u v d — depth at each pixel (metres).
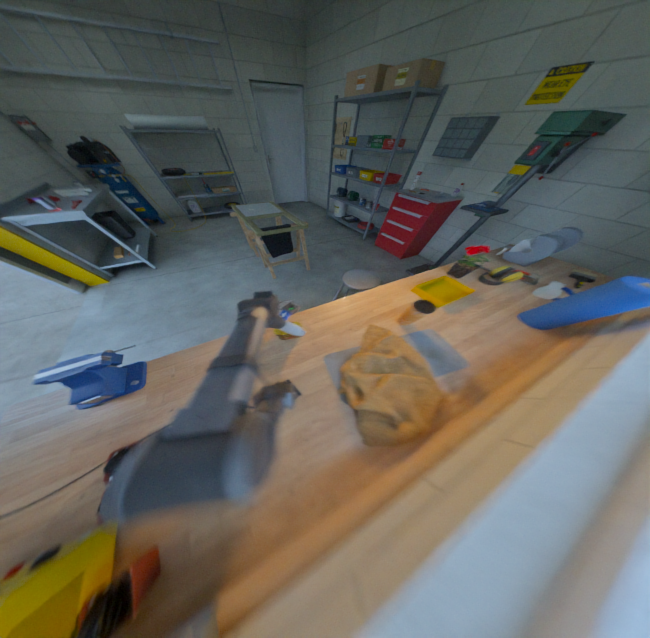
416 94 1.611
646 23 0.879
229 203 3.697
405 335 0.626
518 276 0.795
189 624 0.225
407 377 0.501
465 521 0.214
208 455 0.102
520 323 0.676
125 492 0.091
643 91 0.956
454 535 0.205
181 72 2.257
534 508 0.219
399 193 2.021
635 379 0.337
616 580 0.171
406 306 0.734
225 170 3.281
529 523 0.210
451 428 0.417
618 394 0.317
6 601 0.201
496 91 1.347
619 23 0.925
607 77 1.011
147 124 2.345
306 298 1.924
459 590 0.179
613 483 0.235
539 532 0.205
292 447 0.403
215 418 0.121
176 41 2.072
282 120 3.109
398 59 1.726
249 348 0.187
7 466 0.374
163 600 0.270
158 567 0.287
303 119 3.127
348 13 1.876
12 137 1.950
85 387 0.427
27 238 1.501
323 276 2.220
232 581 0.282
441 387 0.502
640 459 0.253
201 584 0.280
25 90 1.965
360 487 0.359
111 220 2.234
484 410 0.427
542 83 1.179
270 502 0.343
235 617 0.235
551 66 1.127
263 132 3.143
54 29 1.771
